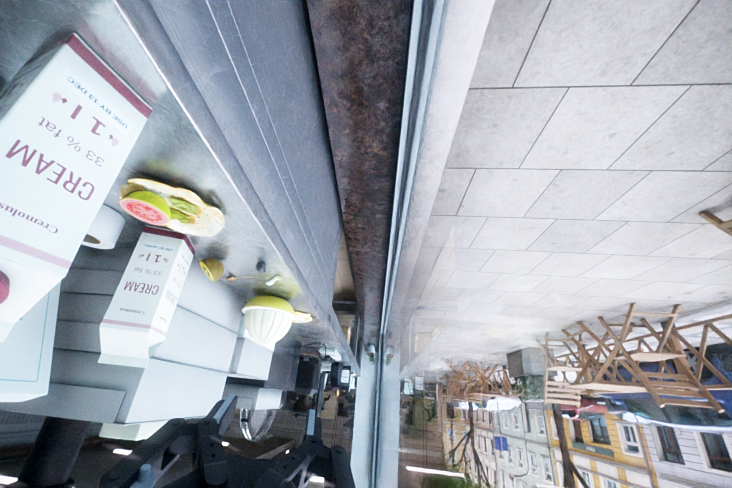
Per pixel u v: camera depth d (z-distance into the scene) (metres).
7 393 0.394
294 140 0.618
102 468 5.138
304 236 0.737
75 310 0.547
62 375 0.500
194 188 0.393
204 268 0.591
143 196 0.376
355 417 4.357
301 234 0.709
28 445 5.120
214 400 0.728
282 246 0.574
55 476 0.548
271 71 0.480
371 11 0.605
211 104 0.323
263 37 0.444
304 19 0.637
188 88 0.283
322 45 0.673
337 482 0.173
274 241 0.530
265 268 0.608
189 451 0.192
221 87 0.340
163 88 0.262
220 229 0.461
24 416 5.238
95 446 6.583
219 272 0.590
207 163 0.346
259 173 0.455
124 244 0.585
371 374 4.586
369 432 4.261
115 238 0.474
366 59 0.691
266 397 1.281
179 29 0.269
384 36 0.644
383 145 0.918
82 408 0.472
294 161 0.626
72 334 0.523
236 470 0.166
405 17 0.608
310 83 0.713
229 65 0.354
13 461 5.008
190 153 0.333
